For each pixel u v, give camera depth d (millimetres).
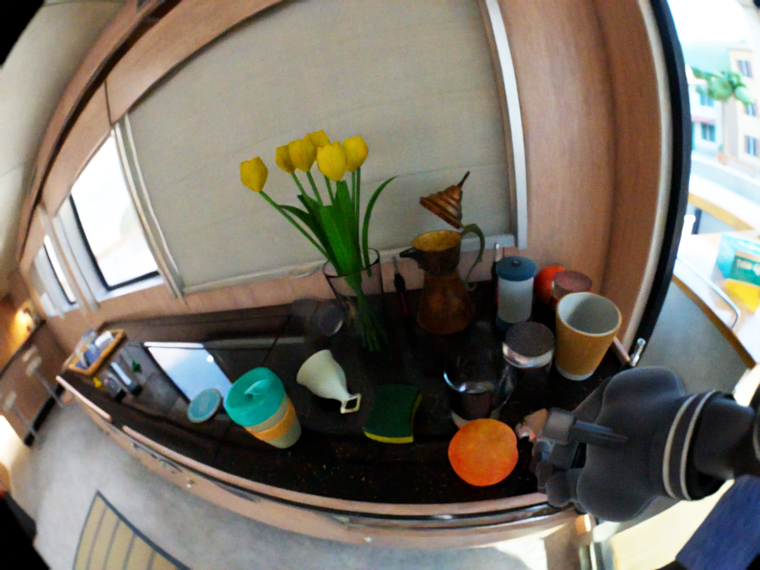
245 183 309
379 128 488
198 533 715
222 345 628
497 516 235
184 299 801
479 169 512
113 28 208
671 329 516
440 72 421
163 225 632
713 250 502
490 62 398
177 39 320
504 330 492
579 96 413
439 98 448
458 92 438
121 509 665
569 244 592
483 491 262
